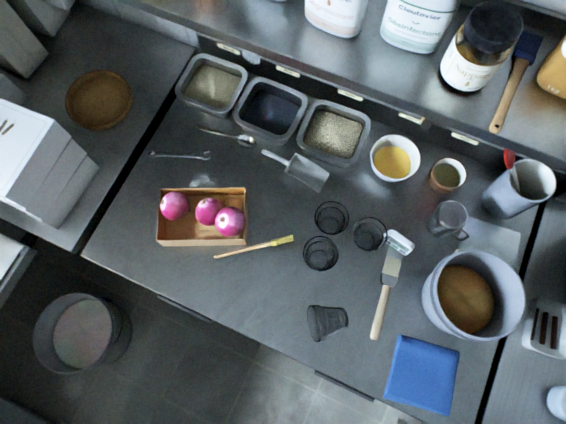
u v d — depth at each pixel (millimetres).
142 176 1166
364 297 1057
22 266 1119
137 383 1847
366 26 747
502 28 597
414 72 716
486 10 607
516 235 1096
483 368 1002
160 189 1153
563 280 1061
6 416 1700
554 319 1022
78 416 1810
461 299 1006
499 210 1073
